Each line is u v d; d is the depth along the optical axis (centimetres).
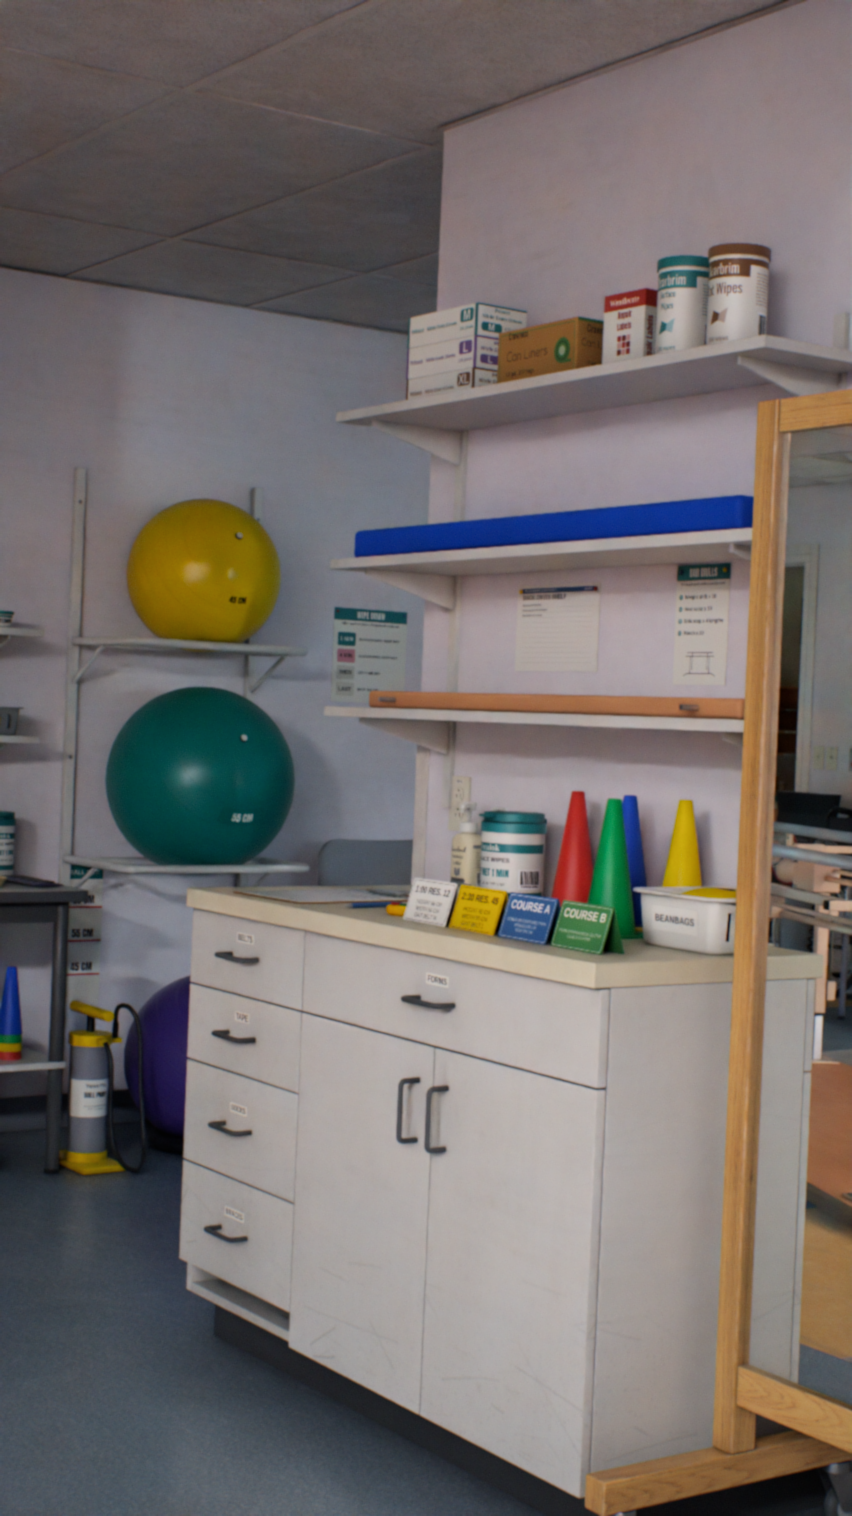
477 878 420.7
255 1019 397.7
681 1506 326.8
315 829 675.0
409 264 582.2
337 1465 353.6
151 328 636.1
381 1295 360.1
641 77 396.1
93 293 625.0
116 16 385.6
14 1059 564.7
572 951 328.4
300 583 668.6
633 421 395.4
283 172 491.4
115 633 632.9
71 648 622.3
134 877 639.3
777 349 330.9
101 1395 384.6
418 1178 351.9
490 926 349.1
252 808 599.7
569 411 404.7
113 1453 354.9
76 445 623.6
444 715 398.2
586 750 404.3
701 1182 326.5
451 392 399.1
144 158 484.1
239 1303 406.0
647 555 366.9
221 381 650.2
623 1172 317.5
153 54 407.0
